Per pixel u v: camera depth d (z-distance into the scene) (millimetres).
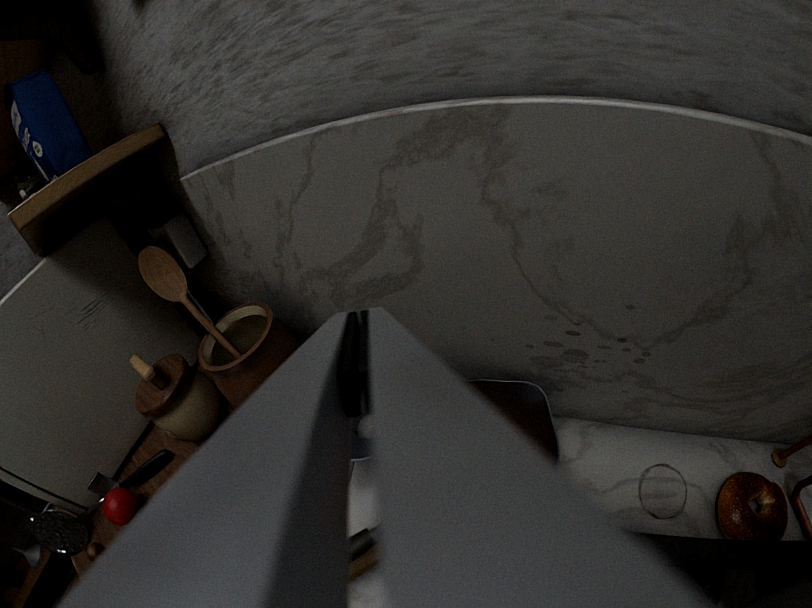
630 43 94
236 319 375
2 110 213
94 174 205
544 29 110
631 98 114
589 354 239
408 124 166
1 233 504
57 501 261
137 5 146
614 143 122
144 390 360
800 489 125
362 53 157
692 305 158
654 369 215
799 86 50
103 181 264
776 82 58
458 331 292
